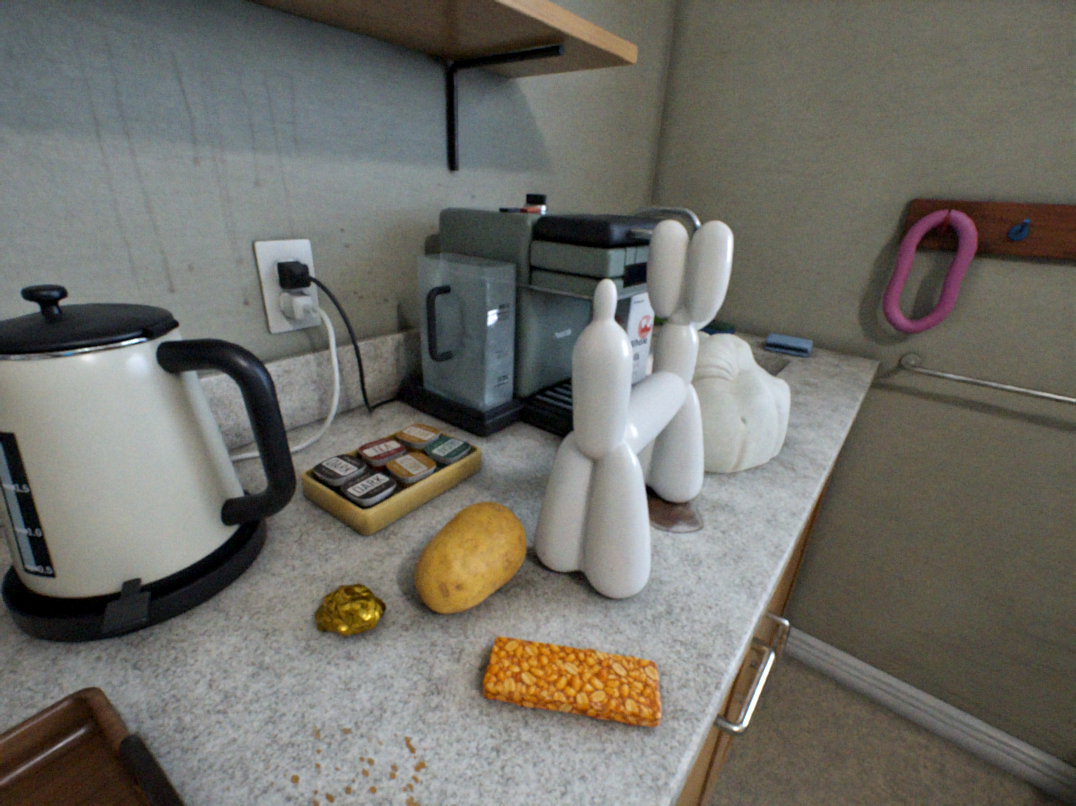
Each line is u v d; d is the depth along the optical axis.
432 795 0.281
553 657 0.350
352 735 0.309
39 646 0.357
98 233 0.480
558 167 0.992
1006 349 0.972
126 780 0.270
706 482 0.600
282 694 0.331
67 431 0.324
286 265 0.604
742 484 0.600
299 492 0.544
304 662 0.354
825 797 1.108
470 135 0.798
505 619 0.397
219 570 0.403
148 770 0.221
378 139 0.678
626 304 0.781
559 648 0.357
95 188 0.470
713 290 0.454
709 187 1.224
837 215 1.079
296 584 0.421
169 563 0.379
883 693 1.307
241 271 0.589
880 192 1.022
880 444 1.155
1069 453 0.959
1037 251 0.895
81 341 0.317
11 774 0.271
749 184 1.168
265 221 0.595
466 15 0.530
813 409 0.826
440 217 0.712
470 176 0.822
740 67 1.111
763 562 0.473
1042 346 0.939
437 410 0.716
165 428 0.364
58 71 0.431
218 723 0.312
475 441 0.670
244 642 0.367
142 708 0.319
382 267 0.739
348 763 0.294
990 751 1.187
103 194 0.475
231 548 0.427
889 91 0.969
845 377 0.984
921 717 1.264
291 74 0.572
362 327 0.741
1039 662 1.087
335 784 0.284
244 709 0.321
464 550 0.379
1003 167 0.903
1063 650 1.055
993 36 0.865
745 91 1.118
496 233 0.654
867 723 1.270
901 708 1.289
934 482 1.111
